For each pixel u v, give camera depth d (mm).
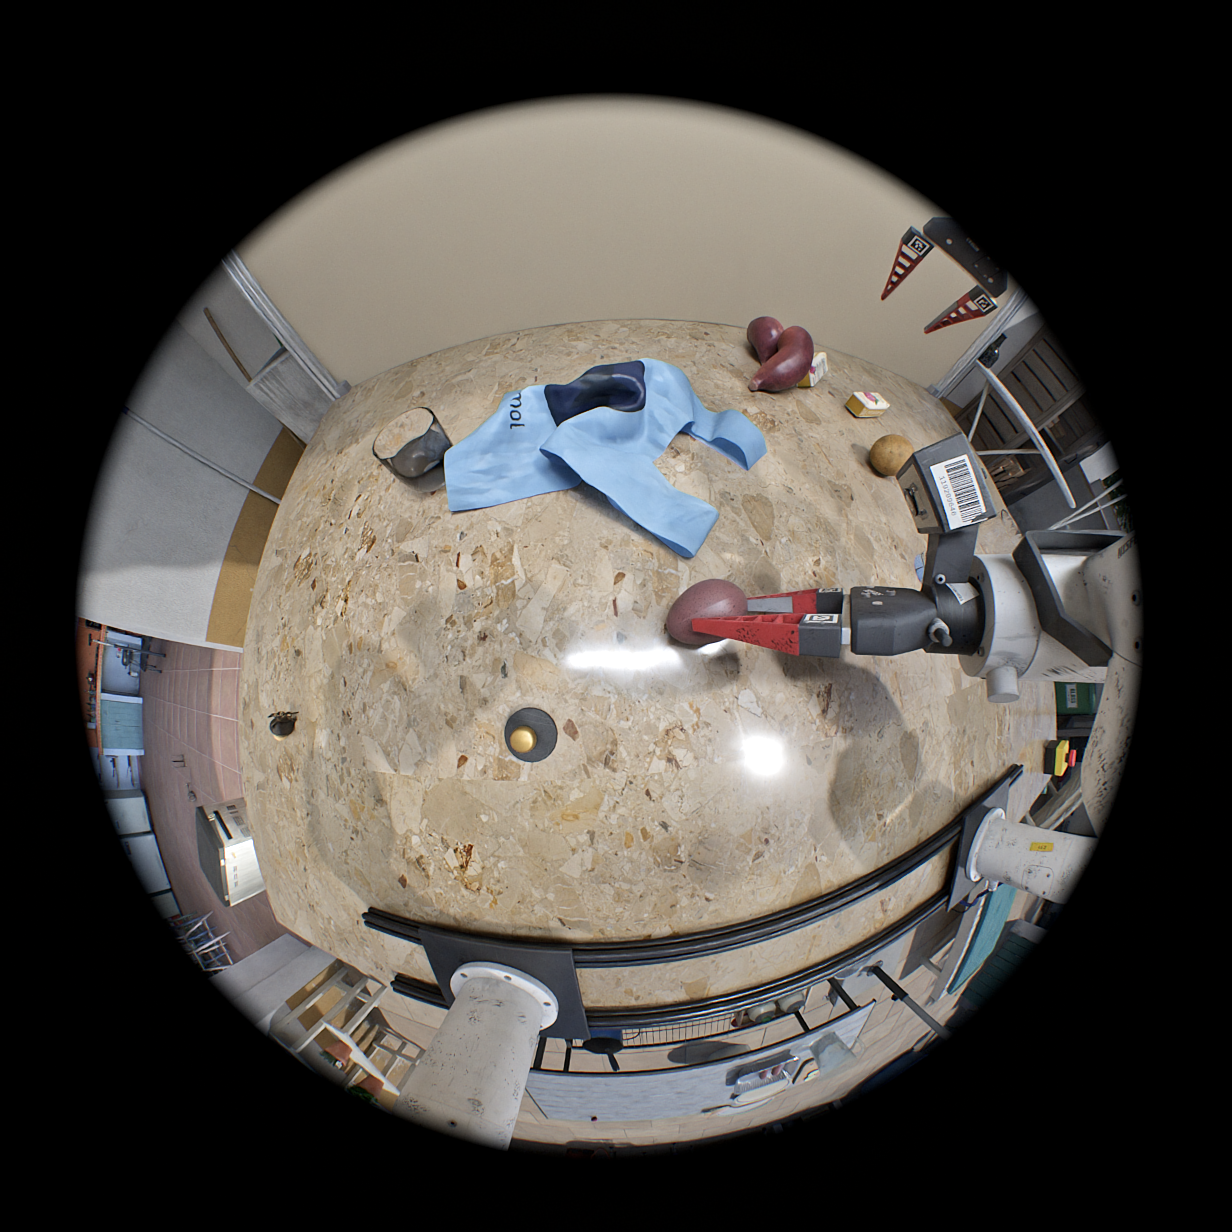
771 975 168
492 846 220
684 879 210
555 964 166
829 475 309
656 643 261
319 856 204
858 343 377
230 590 667
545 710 249
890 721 235
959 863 154
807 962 168
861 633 113
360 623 272
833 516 293
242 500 677
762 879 205
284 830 208
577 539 288
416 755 239
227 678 973
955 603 91
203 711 913
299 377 379
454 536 293
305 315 201
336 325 261
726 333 404
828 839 210
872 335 341
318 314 216
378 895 198
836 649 118
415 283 255
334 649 267
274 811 213
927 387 410
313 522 315
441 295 298
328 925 175
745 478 305
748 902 199
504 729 245
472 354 398
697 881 209
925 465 80
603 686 253
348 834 215
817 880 199
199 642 528
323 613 278
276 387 360
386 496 314
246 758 229
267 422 700
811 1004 537
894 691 242
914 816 205
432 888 205
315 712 249
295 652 267
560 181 134
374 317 286
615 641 262
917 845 192
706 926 195
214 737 875
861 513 295
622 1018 151
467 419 342
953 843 184
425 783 234
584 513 295
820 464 313
